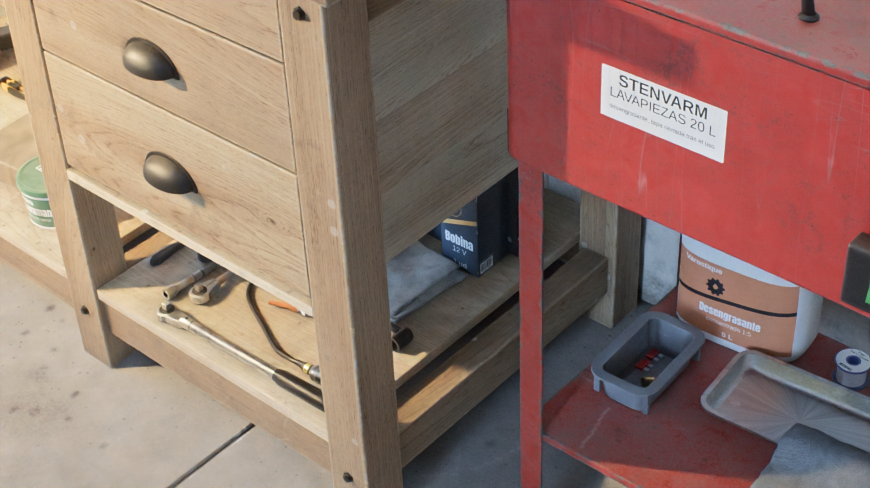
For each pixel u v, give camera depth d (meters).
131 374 2.403
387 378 1.978
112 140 2.049
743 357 2.023
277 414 2.137
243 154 1.847
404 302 2.231
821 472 1.845
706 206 1.545
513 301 2.507
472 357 2.192
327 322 1.903
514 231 2.314
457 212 2.257
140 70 1.861
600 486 2.172
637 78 1.522
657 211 1.596
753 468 1.896
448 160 2.022
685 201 1.562
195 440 2.280
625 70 1.528
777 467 1.871
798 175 1.444
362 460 2.015
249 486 2.201
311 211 1.805
